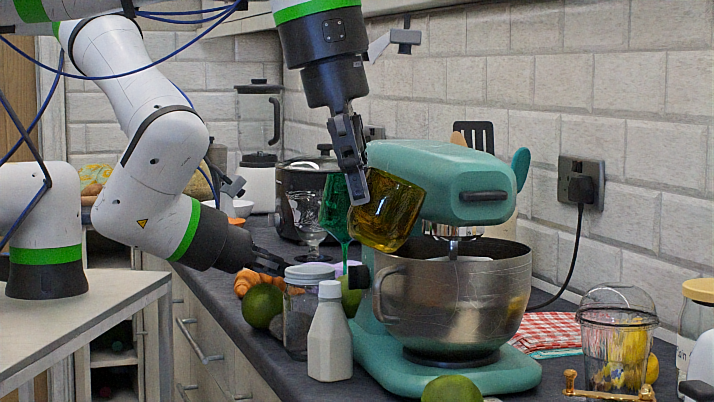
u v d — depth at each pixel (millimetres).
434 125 2464
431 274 1284
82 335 1768
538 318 1662
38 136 3752
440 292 1283
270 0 1201
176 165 1494
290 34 1185
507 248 1440
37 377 3886
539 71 1963
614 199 1733
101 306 1894
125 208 1516
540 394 1343
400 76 2667
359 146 1193
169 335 2216
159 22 3679
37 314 1832
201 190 2947
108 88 1593
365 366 1407
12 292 1963
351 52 1181
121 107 1544
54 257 1957
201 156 1516
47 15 1316
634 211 1679
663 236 1606
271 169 3007
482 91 2207
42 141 3684
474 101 2248
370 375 1426
